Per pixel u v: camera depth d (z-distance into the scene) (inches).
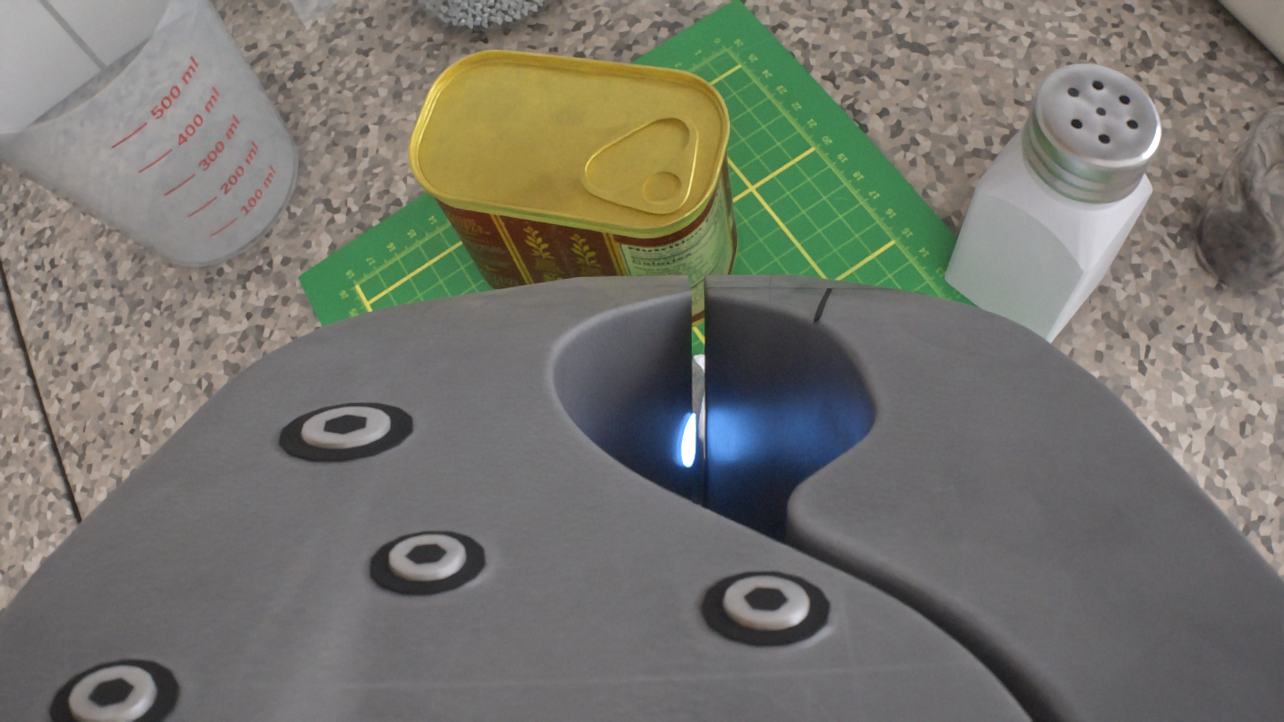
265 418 2.65
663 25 17.69
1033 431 2.34
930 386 2.62
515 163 13.29
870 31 16.79
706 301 4.40
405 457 2.40
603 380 3.56
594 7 18.16
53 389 17.63
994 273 13.56
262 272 17.54
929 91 16.15
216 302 17.52
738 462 4.06
